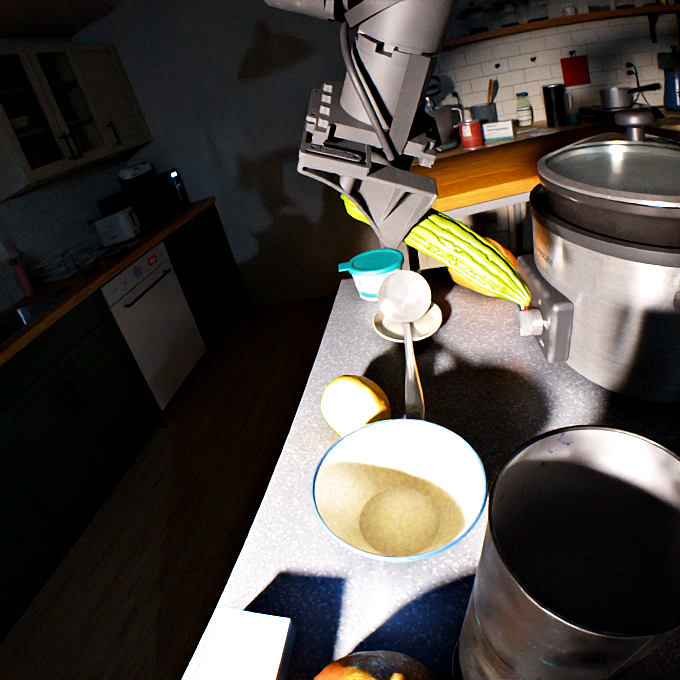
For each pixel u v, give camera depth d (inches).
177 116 100.61
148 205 95.53
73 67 83.10
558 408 13.61
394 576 11.50
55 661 45.33
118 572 56.49
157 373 83.84
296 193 98.45
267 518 15.80
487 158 40.31
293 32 76.60
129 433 75.78
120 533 63.61
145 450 81.38
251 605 12.66
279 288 115.87
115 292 74.91
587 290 11.99
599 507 5.81
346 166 9.61
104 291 72.52
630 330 10.53
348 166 9.59
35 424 58.63
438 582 10.62
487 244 10.11
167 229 89.35
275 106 88.33
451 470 12.25
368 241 96.46
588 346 12.74
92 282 69.48
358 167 9.51
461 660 7.16
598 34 46.64
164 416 89.71
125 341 77.04
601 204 10.32
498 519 6.55
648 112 9.28
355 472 14.32
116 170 112.38
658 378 10.06
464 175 37.48
